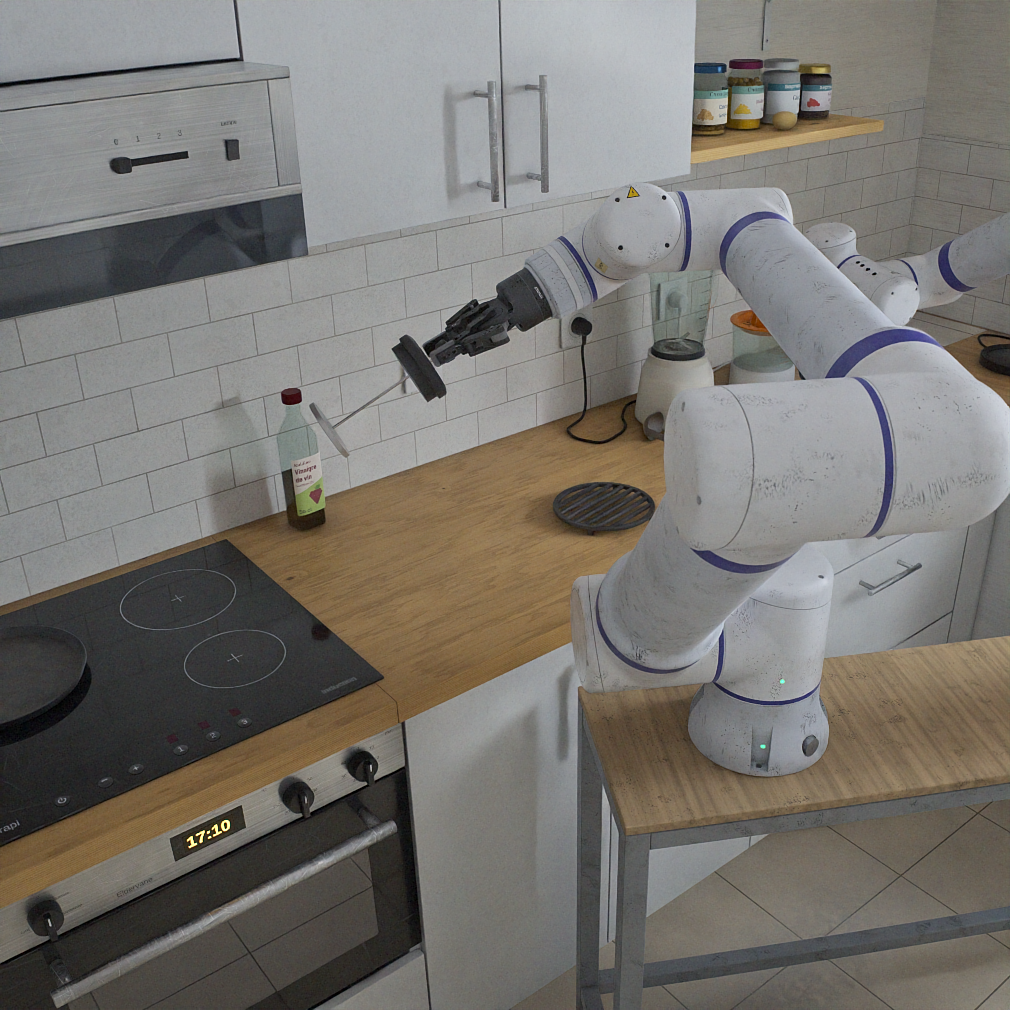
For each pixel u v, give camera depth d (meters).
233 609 1.698
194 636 1.634
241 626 1.655
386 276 1.961
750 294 1.220
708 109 2.083
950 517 0.877
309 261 1.858
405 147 1.519
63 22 1.198
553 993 2.111
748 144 2.043
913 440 0.847
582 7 1.615
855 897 2.297
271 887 1.417
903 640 2.396
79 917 1.317
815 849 2.425
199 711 1.471
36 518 1.721
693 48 1.775
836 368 0.979
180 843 1.372
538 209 2.116
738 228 1.290
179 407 1.806
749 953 2.014
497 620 1.658
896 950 2.169
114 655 1.594
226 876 1.439
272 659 1.575
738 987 2.107
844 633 2.221
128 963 1.313
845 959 2.155
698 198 1.351
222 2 1.297
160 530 1.863
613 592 1.334
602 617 1.343
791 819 1.461
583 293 1.468
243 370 1.854
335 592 1.744
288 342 1.888
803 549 1.482
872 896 2.297
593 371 2.359
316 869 1.451
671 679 1.430
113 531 1.810
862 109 2.603
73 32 1.208
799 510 0.851
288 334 1.882
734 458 0.835
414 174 1.543
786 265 1.168
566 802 1.841
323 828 1.517
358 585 1.761
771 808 1.444
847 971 2.129
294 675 1.539
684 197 1.352
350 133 1.460
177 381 1.788
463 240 2.035
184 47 1.289
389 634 1.633
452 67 1.519
